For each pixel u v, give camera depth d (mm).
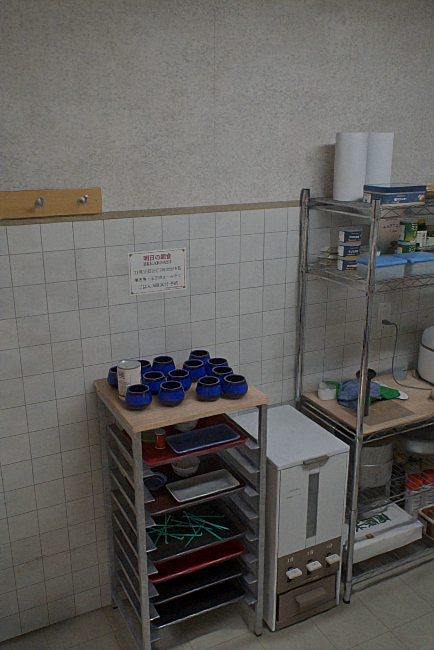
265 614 2276
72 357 2045
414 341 2755
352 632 2255
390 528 2552
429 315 2753
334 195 2192
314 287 2419
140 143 1951
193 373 2042
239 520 2164
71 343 2030
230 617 2327
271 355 2416
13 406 2000
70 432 2117
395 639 2223
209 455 2261
